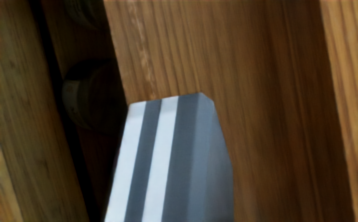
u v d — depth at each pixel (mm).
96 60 975
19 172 960
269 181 327
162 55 350
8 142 950
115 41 370
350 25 221
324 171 305
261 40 308
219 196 177
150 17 348
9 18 937
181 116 182
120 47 368
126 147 177
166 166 170
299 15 292
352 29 221
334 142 298
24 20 947
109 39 1006
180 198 161
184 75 344
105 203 1023
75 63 985
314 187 311
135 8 353
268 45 306
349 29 222
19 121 954
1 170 775
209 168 172
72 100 958
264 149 324
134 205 163
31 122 962
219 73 329
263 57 310
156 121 182
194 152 171
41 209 979
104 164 1017
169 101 187
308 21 290
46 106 970
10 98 946
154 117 183
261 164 328
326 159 303
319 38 288
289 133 312
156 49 352
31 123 962
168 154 173
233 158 338
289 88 305
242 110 326
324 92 294
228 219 182
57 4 966
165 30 344
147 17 349
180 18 335
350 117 230
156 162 171
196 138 175
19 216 788
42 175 975
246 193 339
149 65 358
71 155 993
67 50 978
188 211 158
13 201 784
